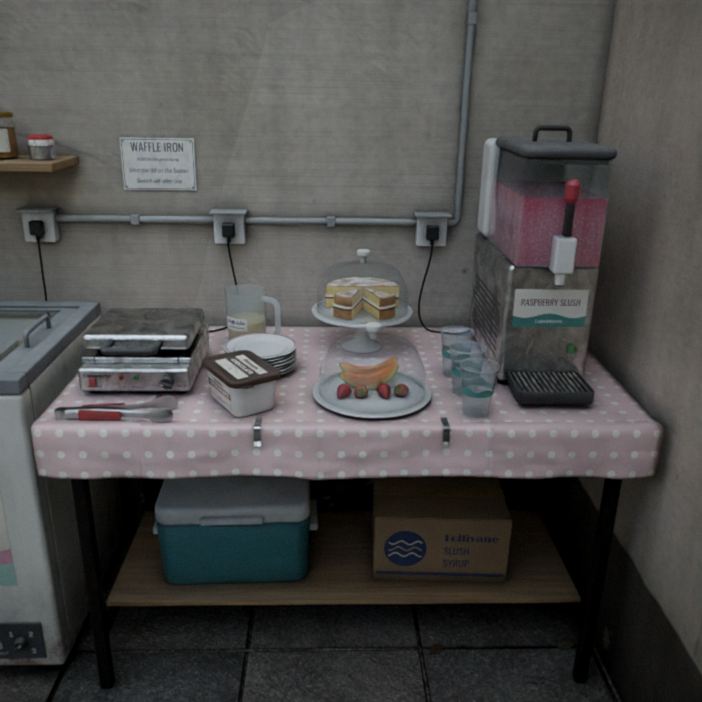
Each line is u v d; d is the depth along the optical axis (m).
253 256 2.035
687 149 1.456
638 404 1.611
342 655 1.888
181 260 2.032
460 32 1.842
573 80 1.893
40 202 1.962
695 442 1.418
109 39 1.822
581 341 1.654
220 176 1.953
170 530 1.802
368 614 2.035
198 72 1.857
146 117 1.892
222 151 1.929
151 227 1.996
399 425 1.487
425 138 1.934
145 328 1.637
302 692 1.770
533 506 2.242
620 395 1.656
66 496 1.762
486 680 1.817
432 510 1.875
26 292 2.051
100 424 1.467
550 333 1.644
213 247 2.022
